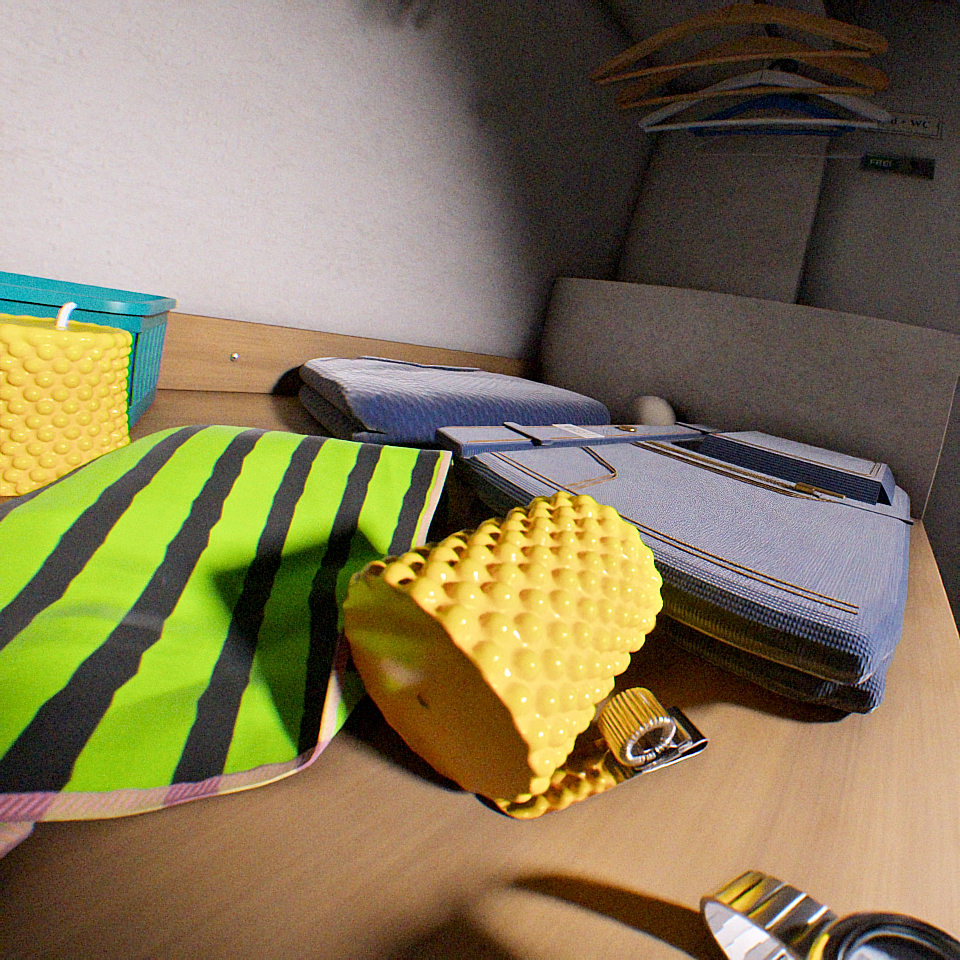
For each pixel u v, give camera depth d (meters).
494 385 0.340
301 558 0.089
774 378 0.488
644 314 0.546
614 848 0.054
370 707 0.060
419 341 0.404
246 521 0.072
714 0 0.450
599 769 0.074
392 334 0.365
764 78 0.486
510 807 0.054
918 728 0.113
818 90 0.392
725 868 0.055
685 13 0.483
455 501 0.181
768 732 0.105
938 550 0.632
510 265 0.514
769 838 0.066
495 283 0.498
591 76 0.423
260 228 0.181
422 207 0.355
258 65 0.115
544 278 0.584
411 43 0.243
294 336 0.237
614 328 0.562
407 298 0.373
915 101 0.648
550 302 0.606
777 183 0.651
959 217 0.628
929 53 0.634
